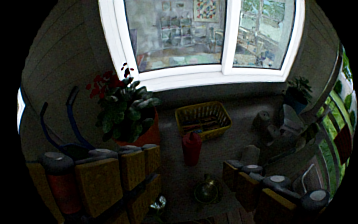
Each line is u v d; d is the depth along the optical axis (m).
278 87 0.628
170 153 0.447
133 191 0.052
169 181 0.370
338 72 0.383
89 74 0.372
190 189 0.349
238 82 0.559
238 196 0.051
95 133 0.671
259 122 0.483
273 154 0.405
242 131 0.502
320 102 0.866
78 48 0.266
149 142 0.366
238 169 0.065
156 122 0.363
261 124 0.481
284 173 0.333
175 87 0.533
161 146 0.468
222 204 0.302
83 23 0.207
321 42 0.304
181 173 0.392
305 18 0.222
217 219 0.777
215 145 0.465
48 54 0.190
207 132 0.406
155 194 0.072
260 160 0.398
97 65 0.354
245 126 0.519
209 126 0.523
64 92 0.374
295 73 0.547
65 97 0.396
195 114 0.580
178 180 0.373
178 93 0.551
